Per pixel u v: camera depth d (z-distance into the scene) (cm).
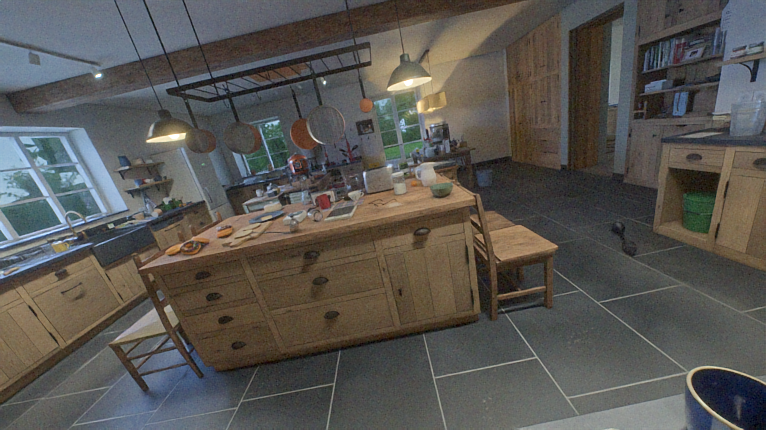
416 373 145.8
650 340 134.5
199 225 426.8
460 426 115.9
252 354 168.8
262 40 261.4
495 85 607.6
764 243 157.3
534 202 353.5
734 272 164.6
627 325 146.0
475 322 172.5
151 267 142.8
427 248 150.1
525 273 210.8
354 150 640.0
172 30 223.7
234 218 224.9
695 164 185.4
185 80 347.4
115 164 366.6
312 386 151.7
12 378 195.6
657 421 33.8
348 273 153.0
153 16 198.7
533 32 470.4
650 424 33.7
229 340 164.4
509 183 465.2
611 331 144.5
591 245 228.3
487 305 185.2
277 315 160.0
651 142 306.5
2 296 199.7
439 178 204.5
